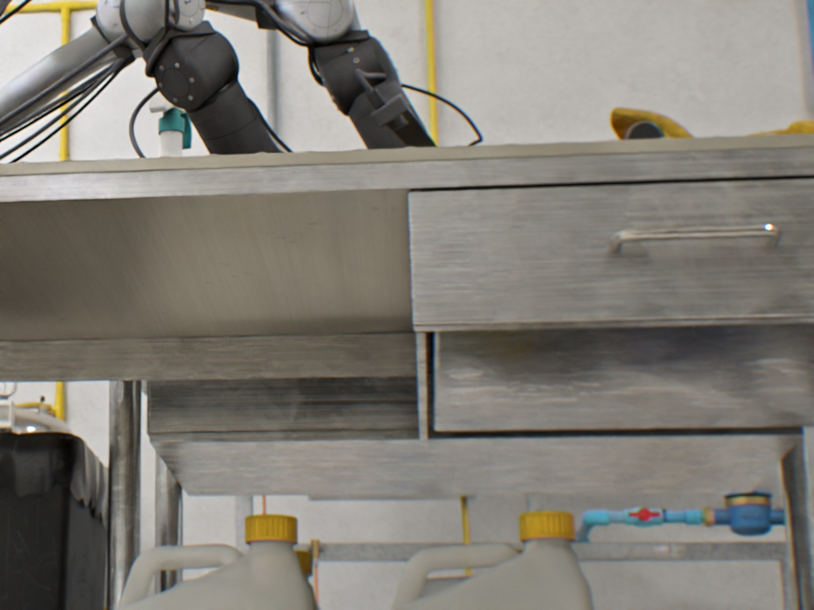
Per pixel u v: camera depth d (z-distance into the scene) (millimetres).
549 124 5459
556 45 5524
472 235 1620
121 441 2289
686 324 1586
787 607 4605
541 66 5513
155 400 2346
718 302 1570
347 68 2144
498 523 5163
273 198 1755
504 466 2436
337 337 2227
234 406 2328
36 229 1862
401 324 2182
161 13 2046
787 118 5350
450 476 2512
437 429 2073
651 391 1875
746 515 4590
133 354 2262
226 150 2091
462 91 5531
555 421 2021
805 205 1581
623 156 1620
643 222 1599
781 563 4636
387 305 2105
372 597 5162
